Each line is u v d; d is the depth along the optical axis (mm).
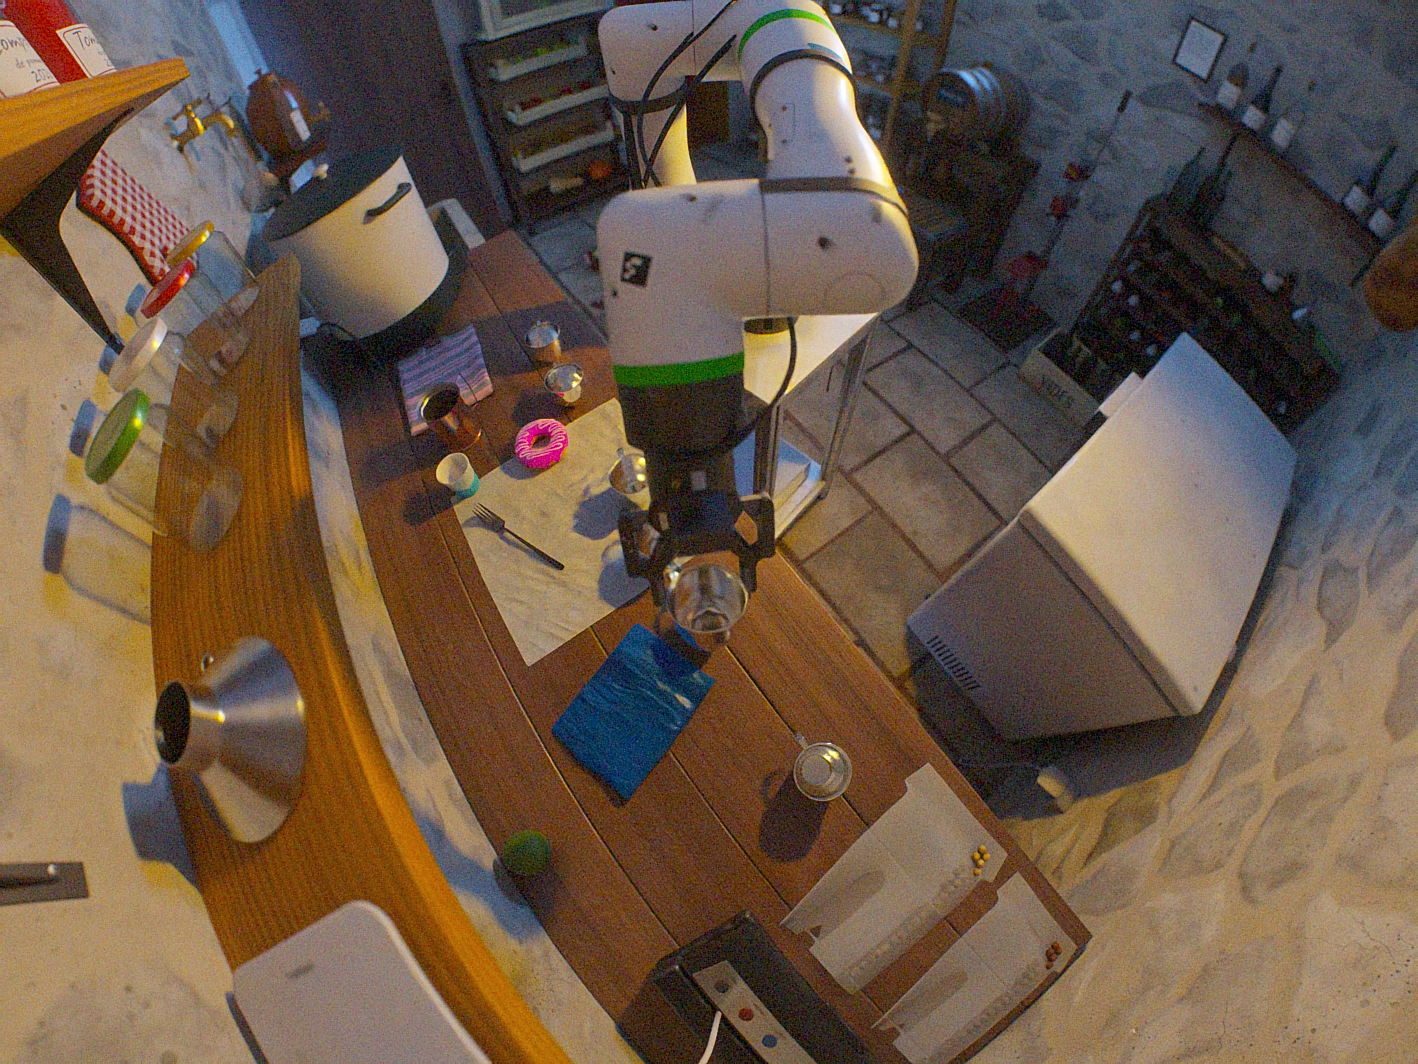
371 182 675
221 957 129
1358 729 330
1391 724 273
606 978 497
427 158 1960
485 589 751
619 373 348
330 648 239
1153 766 779
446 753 631
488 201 2398
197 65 433
